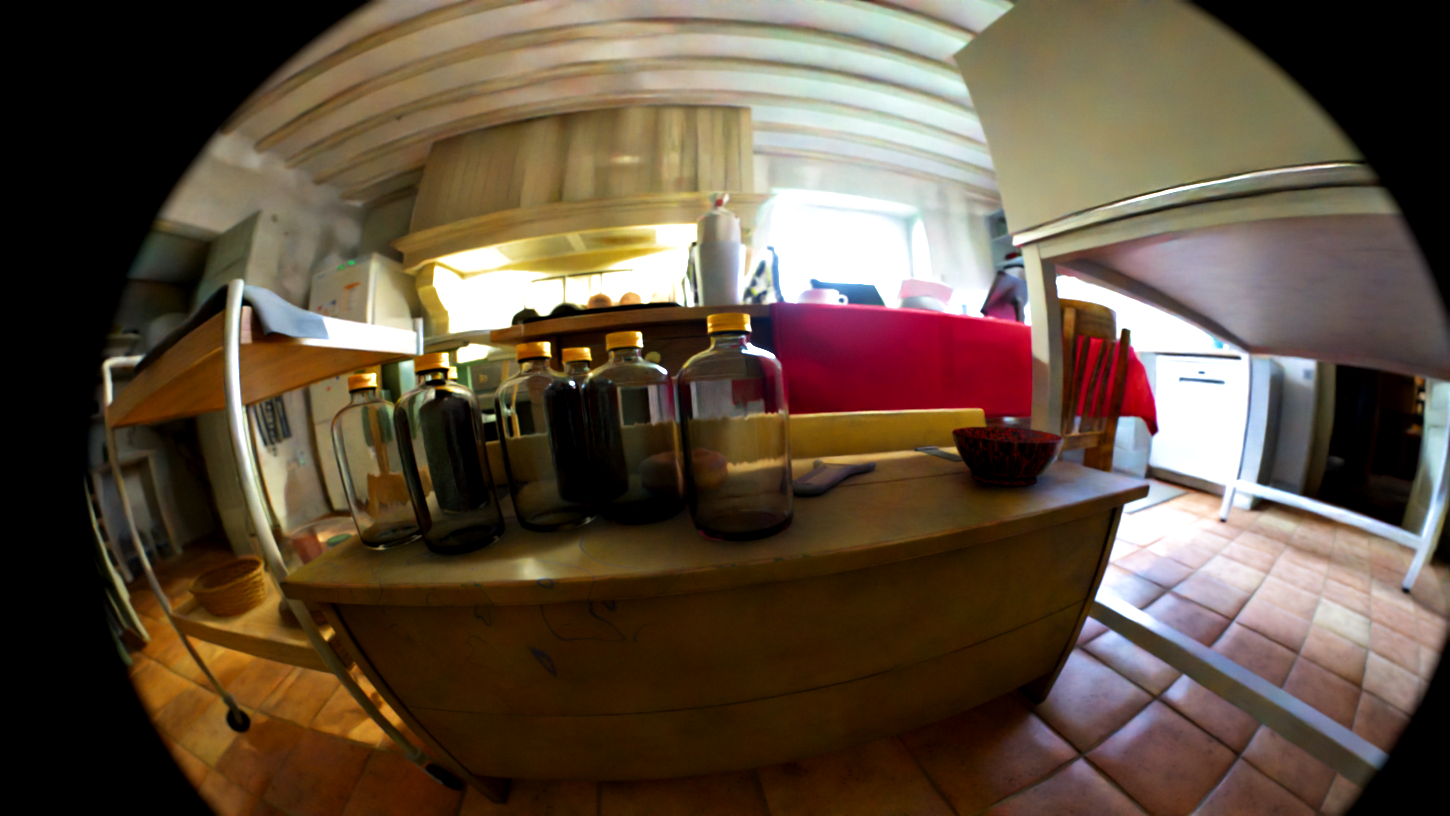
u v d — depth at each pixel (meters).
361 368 0.468
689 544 0.280
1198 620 0.568
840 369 0.711
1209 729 0.286
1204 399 1.316
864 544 0.270
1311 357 0.541
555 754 0.296
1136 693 0.443
